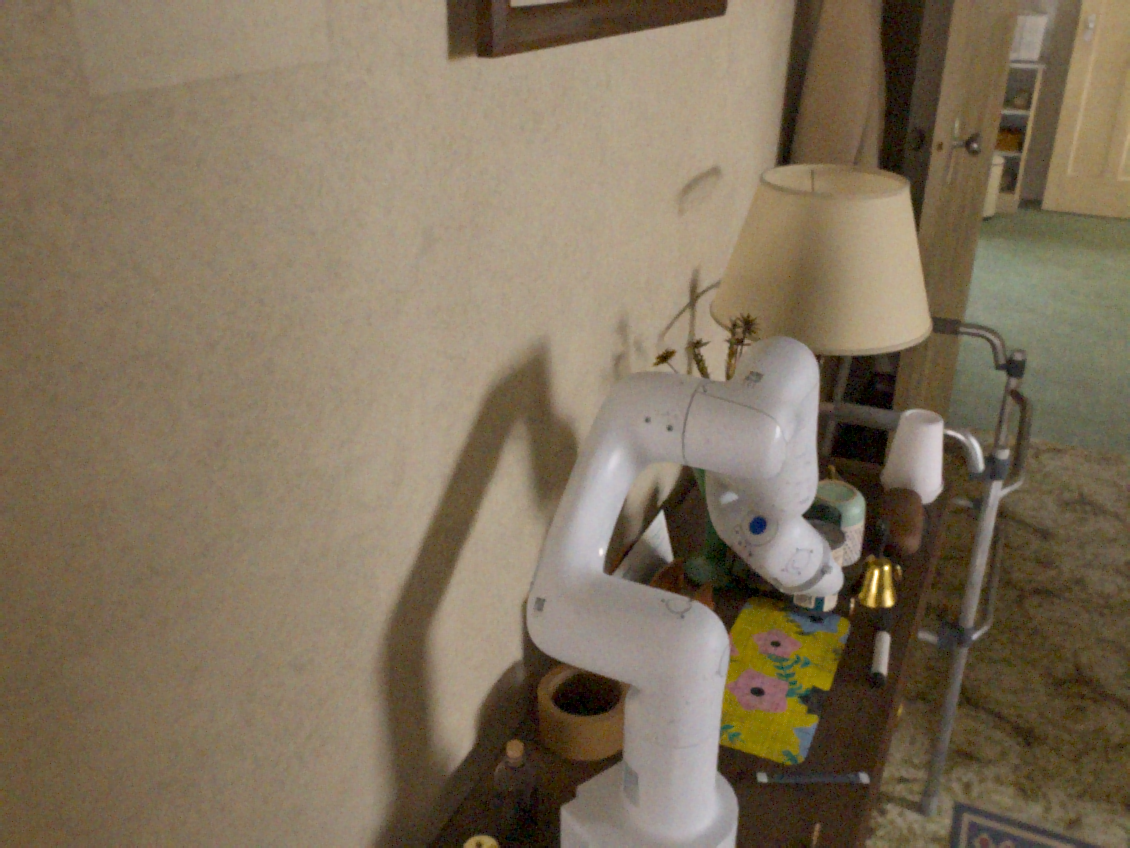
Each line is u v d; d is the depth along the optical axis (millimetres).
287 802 780
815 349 1300
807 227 1287
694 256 1469
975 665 2408
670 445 895
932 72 3223
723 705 1121
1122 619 2575
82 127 507
